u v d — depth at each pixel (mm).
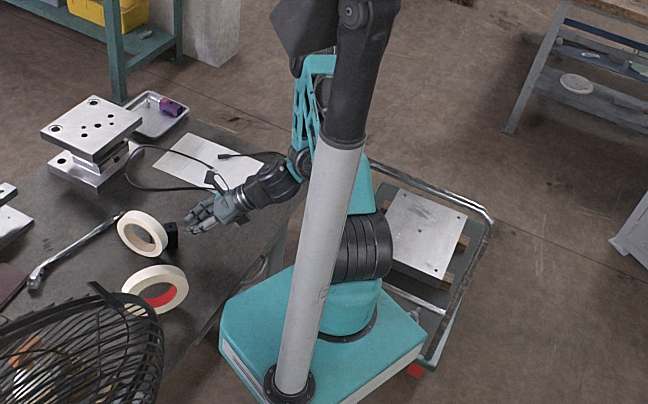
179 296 1271
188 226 1467
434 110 3329
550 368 2245
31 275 1269
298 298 840
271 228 1504
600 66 3640
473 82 3600
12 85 2929
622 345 2373
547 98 3600
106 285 1313
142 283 1195
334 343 1113
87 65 3135
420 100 3377
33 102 2864
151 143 1658
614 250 2752
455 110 3360
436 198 2818
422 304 1825
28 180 1494
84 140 1437
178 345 1237
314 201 718
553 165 3138
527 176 3039
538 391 2168
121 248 1390
